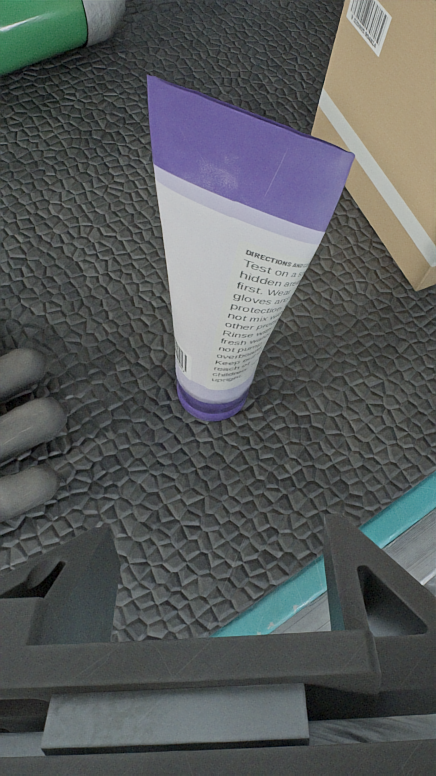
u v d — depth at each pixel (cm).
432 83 25.8
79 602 12.2
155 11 40.9
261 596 25.5
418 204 29.8
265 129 14.5
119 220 33.1
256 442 28.4
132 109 36.8
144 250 32.4
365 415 29.5
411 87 27.1
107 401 28.6
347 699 9.5
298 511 27.2
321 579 26.4
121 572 25.4
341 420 29.2
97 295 31.0
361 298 32.3
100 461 27.4
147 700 9.1
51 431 25.9
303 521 27.0
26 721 9.9
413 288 32.8
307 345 30.8
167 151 16.6
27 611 10.2
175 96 14.8
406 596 12.7
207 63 39.1
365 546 13.9
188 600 25.2
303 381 30.0
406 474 28.4
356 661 9.1
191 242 18.8
